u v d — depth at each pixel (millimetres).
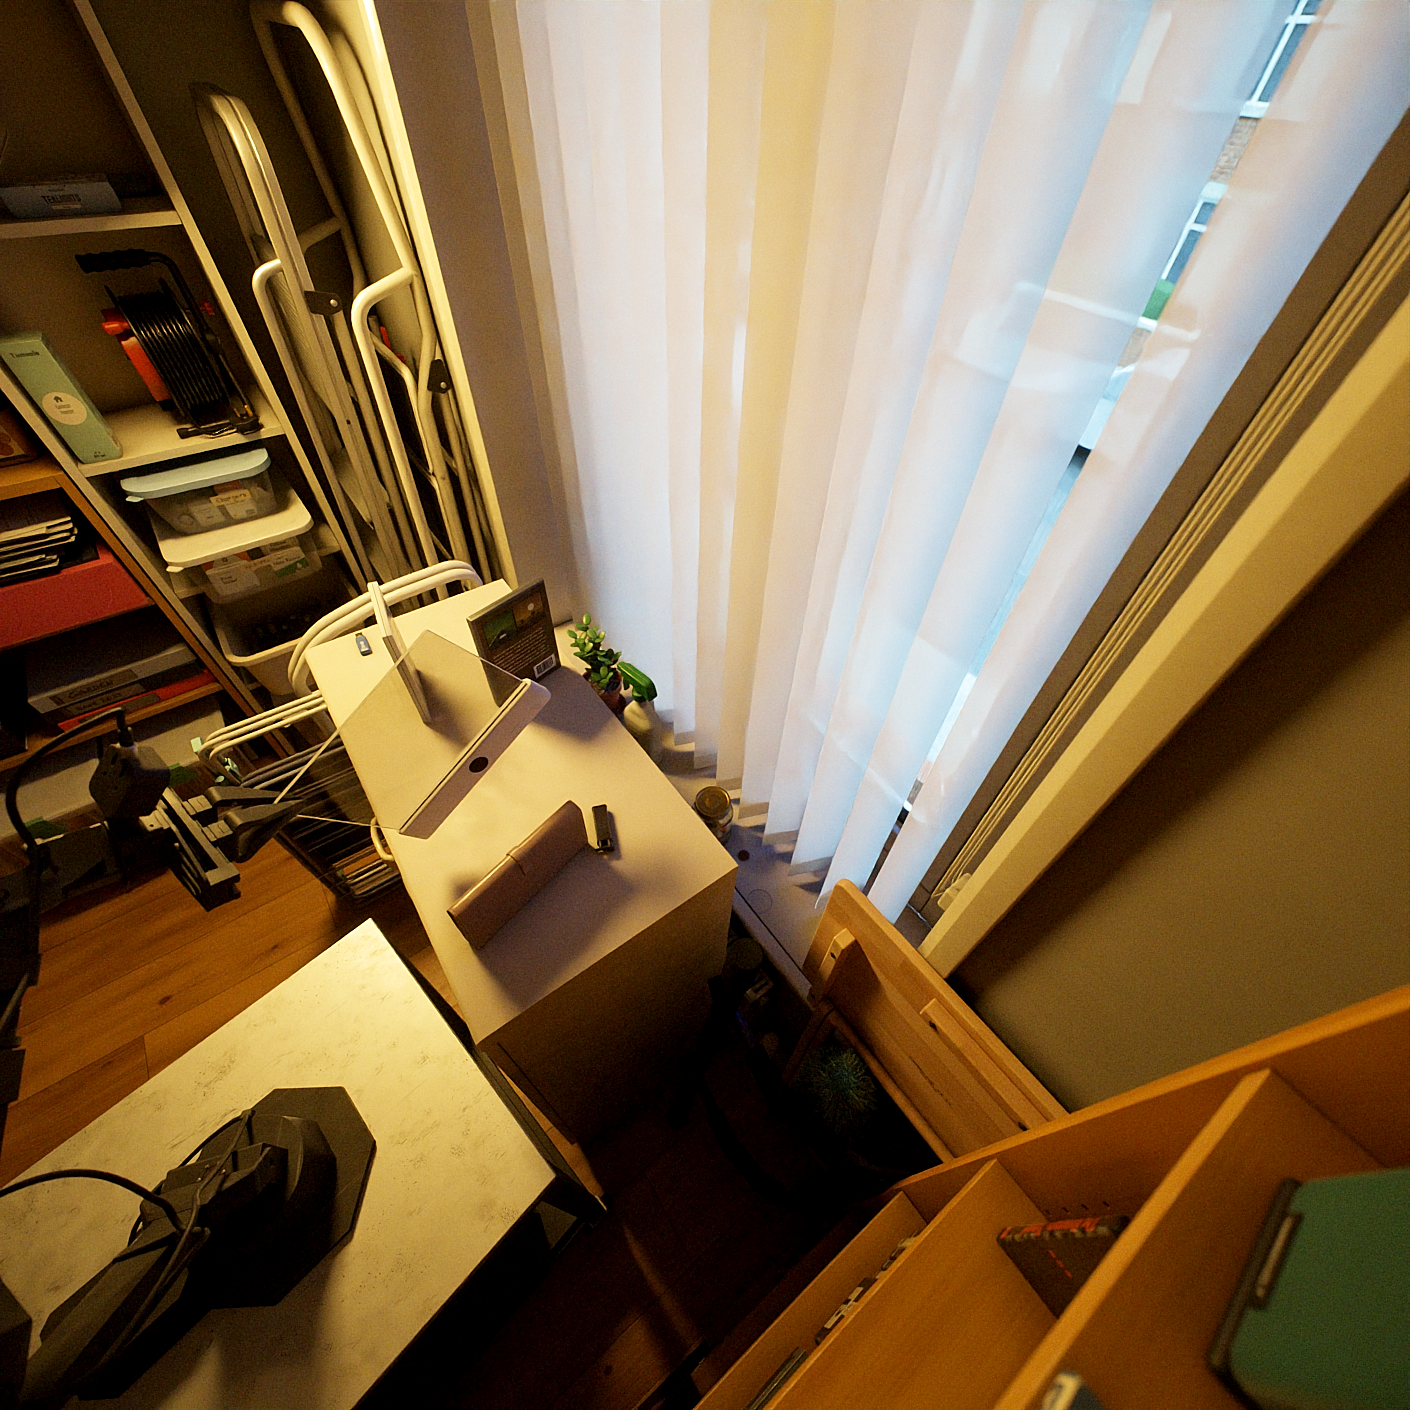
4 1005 455
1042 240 471
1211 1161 271
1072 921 533
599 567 1359
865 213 556
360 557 1483
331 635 1222
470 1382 1162
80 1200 748
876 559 664
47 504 1322
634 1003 967
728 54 567
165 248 1309
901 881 974
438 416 1506
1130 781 425
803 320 608
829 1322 695
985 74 450
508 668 1001
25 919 474
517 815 901
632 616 1295
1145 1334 235
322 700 1261
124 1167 769
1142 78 353
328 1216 735
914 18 473
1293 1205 246
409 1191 759
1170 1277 246
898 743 810
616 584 1315
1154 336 391
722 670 1162
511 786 934
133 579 1414
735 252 679
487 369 1199
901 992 773
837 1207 1141
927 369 523
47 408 1173
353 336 1531
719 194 638
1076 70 402
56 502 1328
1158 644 367
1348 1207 223
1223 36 349
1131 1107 385
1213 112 374
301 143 1354
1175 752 398
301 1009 890
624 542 1161
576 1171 1370
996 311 502
